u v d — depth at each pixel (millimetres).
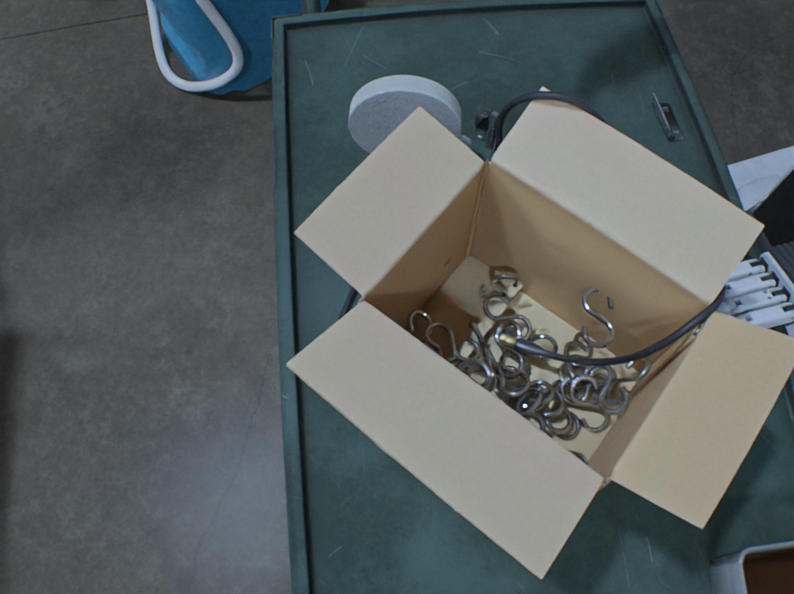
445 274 608
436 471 381
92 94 1861
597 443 560
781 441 559
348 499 553
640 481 385
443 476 380
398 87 591
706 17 1936
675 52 738
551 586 518
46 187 1727
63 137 1798
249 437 1433
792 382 569
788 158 1252
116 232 1659
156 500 1378
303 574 517
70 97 1861
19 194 1722
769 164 1247
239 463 1409
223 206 1680
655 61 748
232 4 1554
